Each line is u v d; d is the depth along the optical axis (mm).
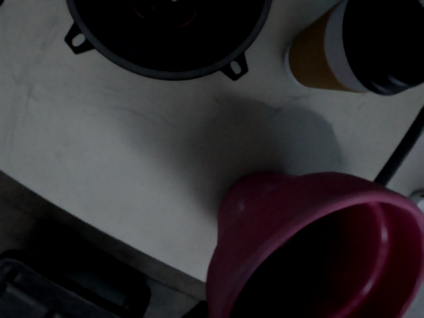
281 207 106
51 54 166
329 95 219
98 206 203
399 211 123
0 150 175
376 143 243
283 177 165
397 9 102
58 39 165
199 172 213
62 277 718
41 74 168
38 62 166
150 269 1065
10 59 160
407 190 271
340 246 190
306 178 121
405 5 102
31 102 172
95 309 738
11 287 598
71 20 163
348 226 180
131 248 1021
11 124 172
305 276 202
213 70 143
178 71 141
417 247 127
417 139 256
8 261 641
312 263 206
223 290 102
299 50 163
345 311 164
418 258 128
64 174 190
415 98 241
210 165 213
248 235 106
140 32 133
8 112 169
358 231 171
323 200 98
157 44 136
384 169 274
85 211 201
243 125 210
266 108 210
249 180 194
